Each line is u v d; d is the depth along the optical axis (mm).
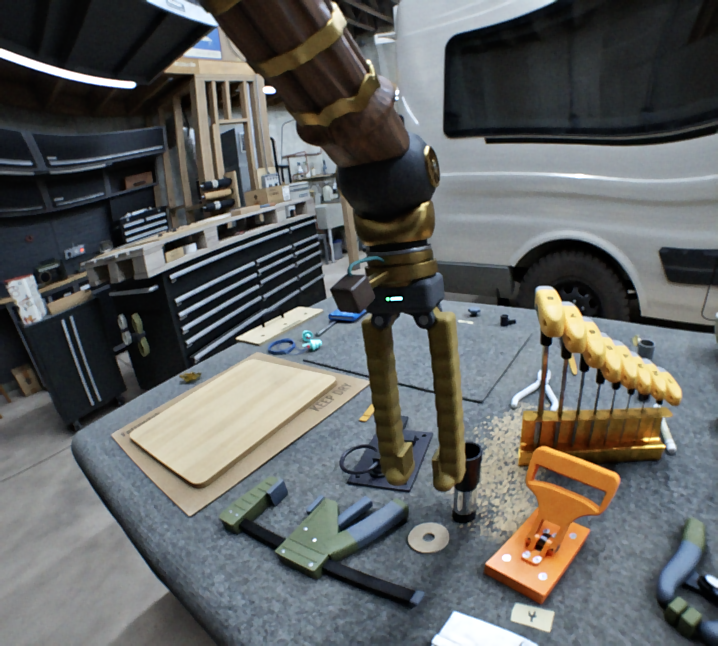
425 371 920
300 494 604
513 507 511
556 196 1968
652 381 450
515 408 741
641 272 1800
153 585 1183
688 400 623
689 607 309
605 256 2182
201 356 2204
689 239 1563
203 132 3289
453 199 2367
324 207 5777
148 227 3698
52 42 2049
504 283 2387
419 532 498
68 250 3325
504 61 3189
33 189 2867
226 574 449
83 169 2951
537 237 2128
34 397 2890
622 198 1714
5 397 2814
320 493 602
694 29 2393
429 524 509
